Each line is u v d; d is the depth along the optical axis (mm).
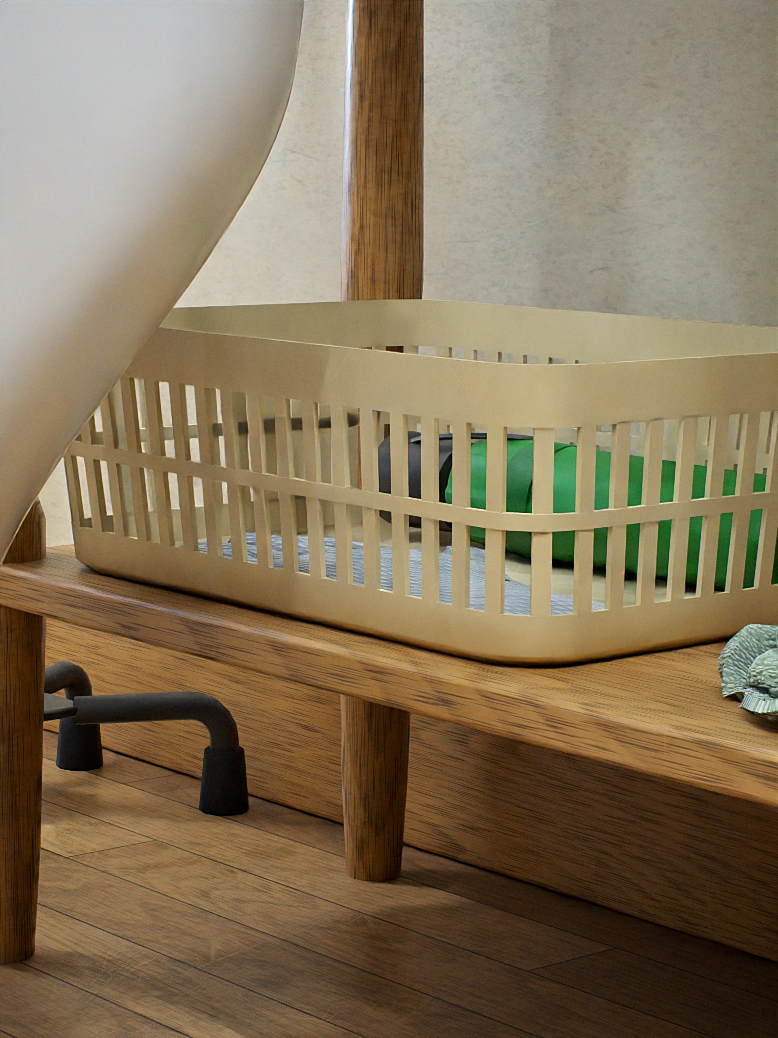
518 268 1323
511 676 939
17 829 1191
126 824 1446
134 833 1428
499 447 933
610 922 1277
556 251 1302
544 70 1298
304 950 1226
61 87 832
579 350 1214
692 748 854
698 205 1228
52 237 844
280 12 892
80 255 852
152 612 1076
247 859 1379
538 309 1234
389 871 1344
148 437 1193
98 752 1572
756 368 986
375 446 984
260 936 1247
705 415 973
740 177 1207
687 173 1232
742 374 981
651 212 1251
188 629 1058
